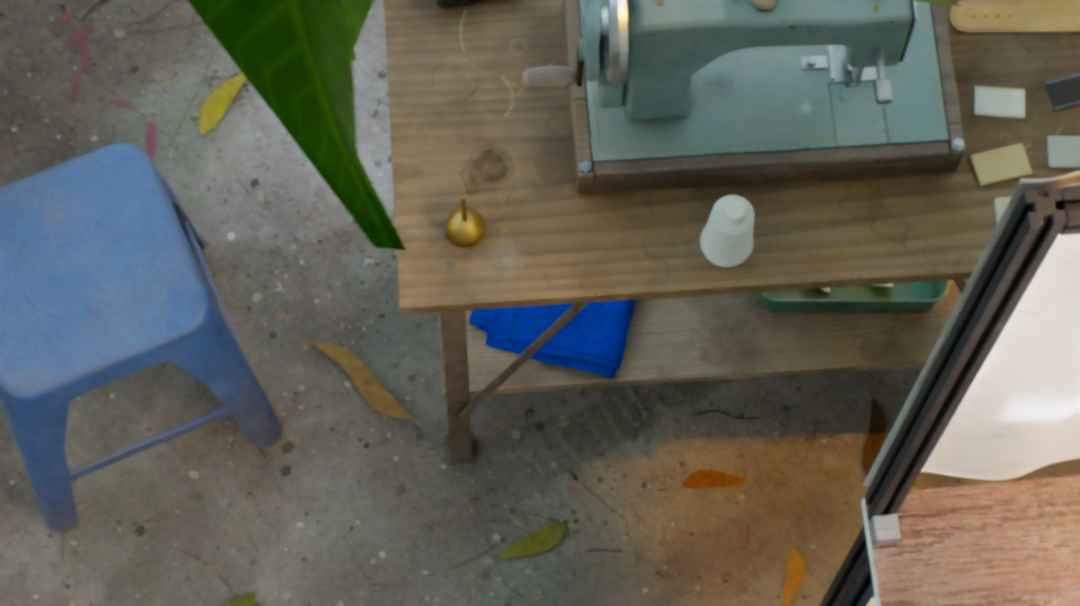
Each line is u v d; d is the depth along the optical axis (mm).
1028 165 2802
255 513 3418
